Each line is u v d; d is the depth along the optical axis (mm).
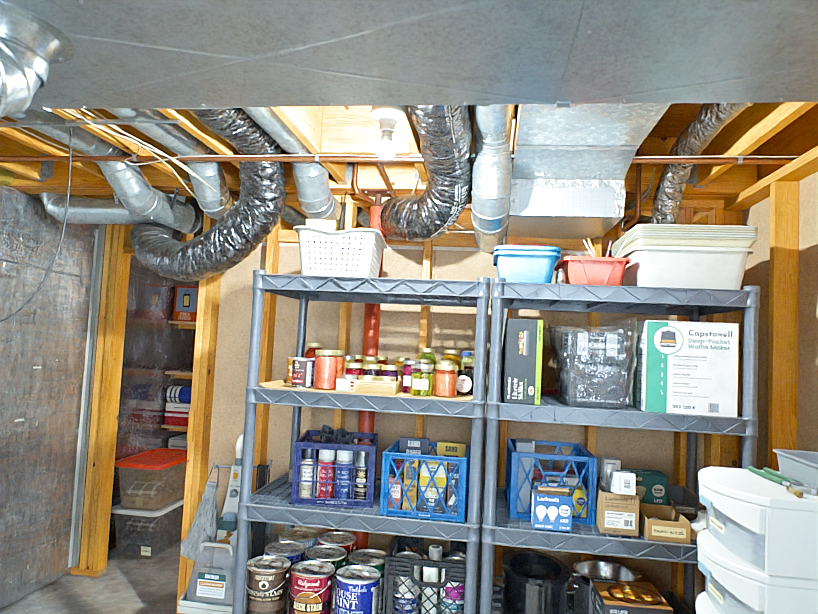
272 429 3007
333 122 2354
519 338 2104
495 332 2089
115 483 4117
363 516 2105
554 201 2366
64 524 3623
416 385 2130
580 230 2612
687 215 2706
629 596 2056
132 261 4212
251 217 2574
